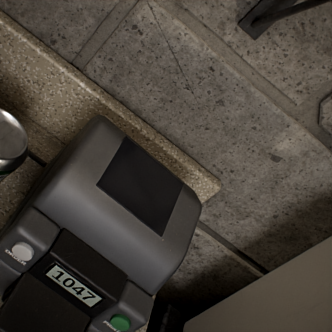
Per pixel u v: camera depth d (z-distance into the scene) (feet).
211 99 1.970
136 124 2.023
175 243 1.586
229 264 2.477
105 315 1.526
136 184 1.606
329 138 1.996
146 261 1.555
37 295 1.507
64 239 1.479
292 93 1.894
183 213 1.669
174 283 2.630
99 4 1.827
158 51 1.893
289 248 2.346
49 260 1.448
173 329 2.249
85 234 1.520
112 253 1.540
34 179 1.950
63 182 1.482
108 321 1.534
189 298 2.677
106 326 1.550
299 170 2.088
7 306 1.434
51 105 2.033
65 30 1.910
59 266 1.448
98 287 1.466
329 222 2.216
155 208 1.604
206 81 1.929
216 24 1.792
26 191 1.898
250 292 1.979
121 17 1.859
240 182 2.177
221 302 2.098
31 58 1.924
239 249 2.409
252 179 2.156
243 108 1.968
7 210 1.807
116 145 1.640
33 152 2.016
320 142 2.012
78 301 1.518
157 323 2.269
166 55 1.897
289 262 1.897
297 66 1.829
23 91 2.018
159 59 1.911
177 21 1.819
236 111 1.981
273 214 2.247
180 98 1.992
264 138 2.029
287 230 2.286
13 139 1.590
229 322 1.970
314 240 2.291
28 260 1.446
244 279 2.519
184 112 2.026
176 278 2.605
